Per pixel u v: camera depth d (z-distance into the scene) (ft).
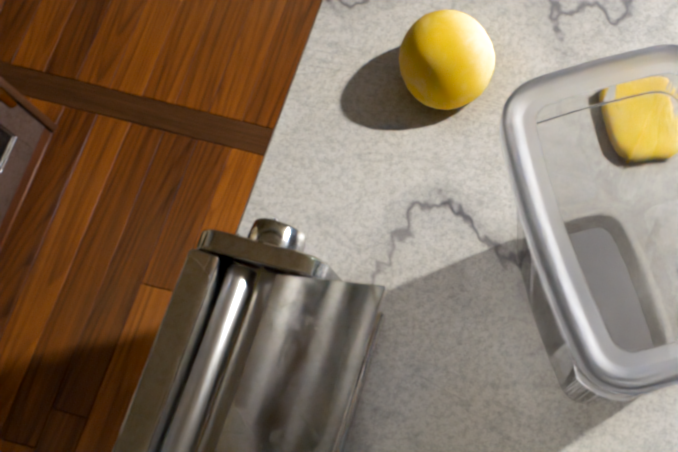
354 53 2.093
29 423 4.862
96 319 5.025
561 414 1.859
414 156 2.020
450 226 1.974
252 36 5.533
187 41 5.520
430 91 1.946
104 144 5.325
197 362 1.492
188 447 1.462
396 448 1.838
